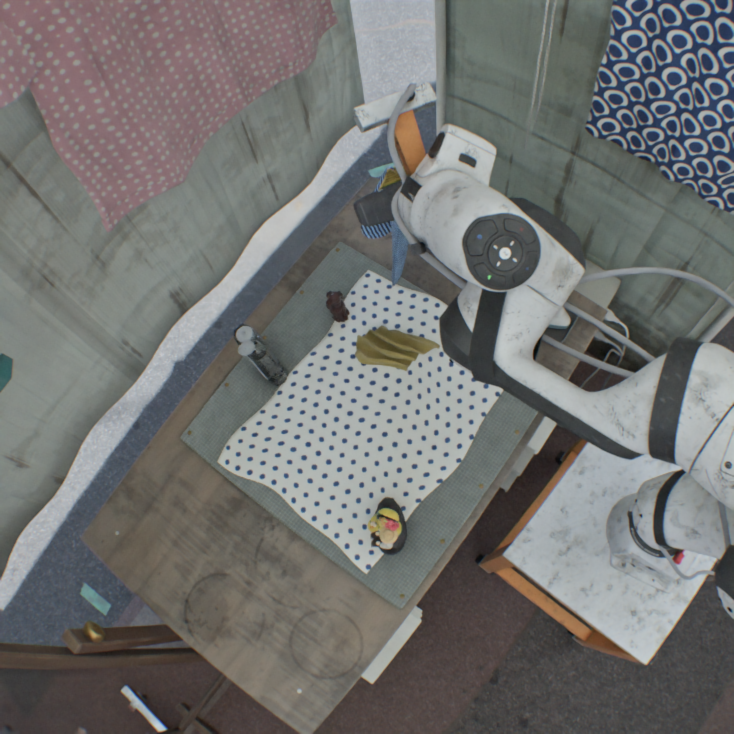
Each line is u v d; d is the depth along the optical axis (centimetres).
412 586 93.7
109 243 86.8
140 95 56.1
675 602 100.5
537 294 56.8
